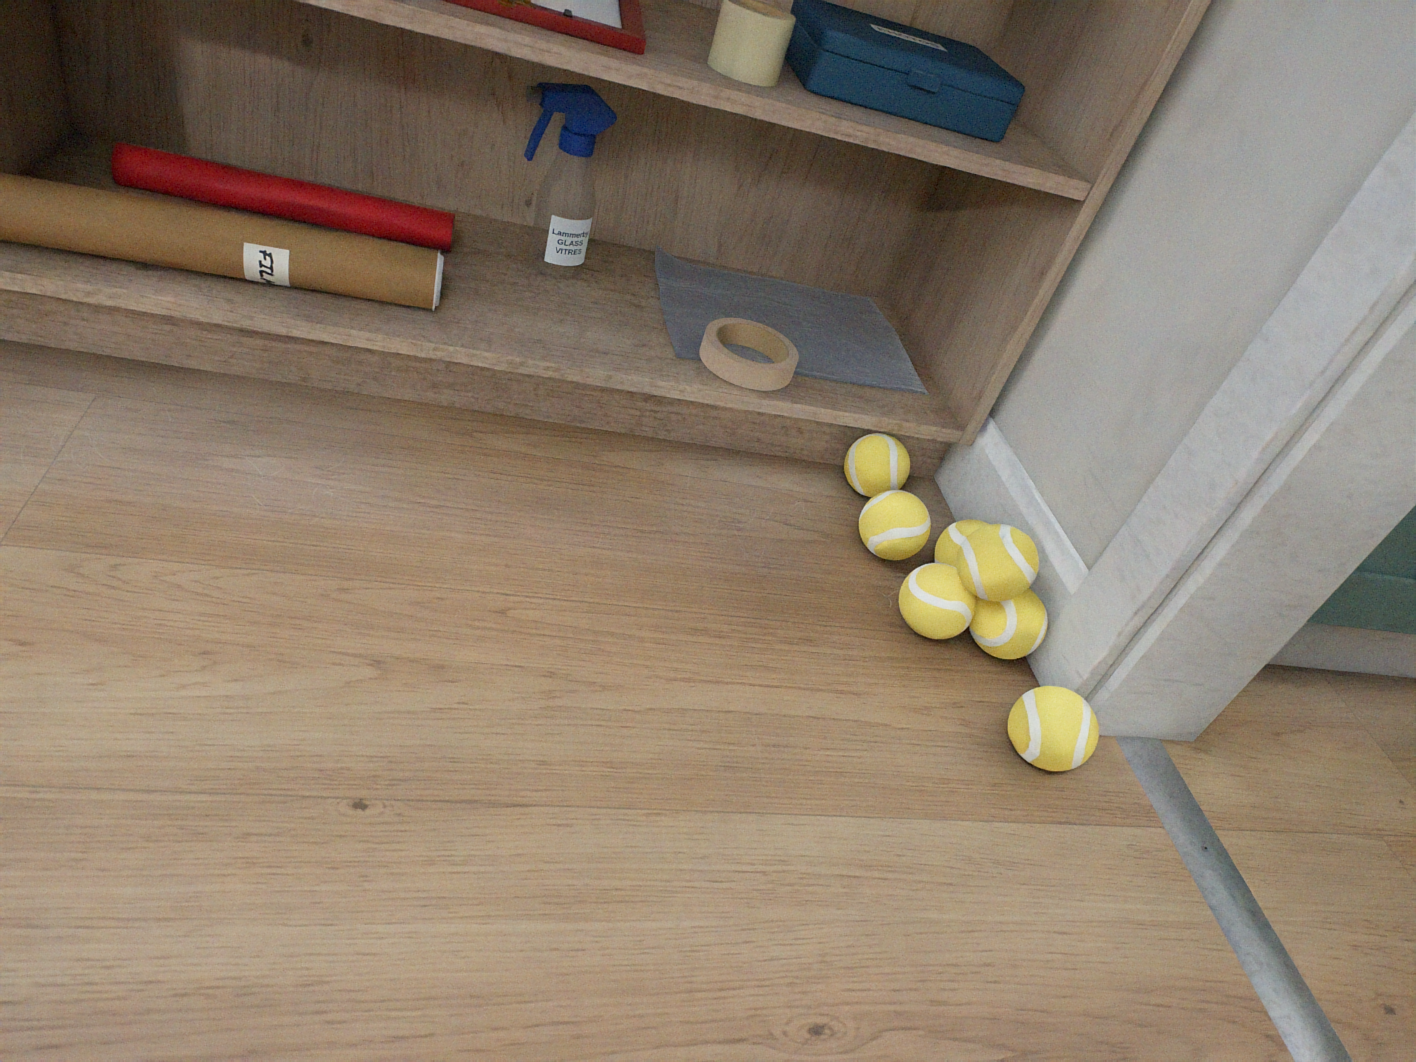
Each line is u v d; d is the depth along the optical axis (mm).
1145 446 765
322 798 570
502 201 1050
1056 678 812
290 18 908
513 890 559
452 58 950
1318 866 758
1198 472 687
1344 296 590
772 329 978
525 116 995
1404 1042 651
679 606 786
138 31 897
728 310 1040
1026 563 778
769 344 976
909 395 1008
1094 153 825
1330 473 636
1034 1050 572
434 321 858
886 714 756
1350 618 849
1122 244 822
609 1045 507
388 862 551
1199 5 734
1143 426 770
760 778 672
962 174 1048
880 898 624
